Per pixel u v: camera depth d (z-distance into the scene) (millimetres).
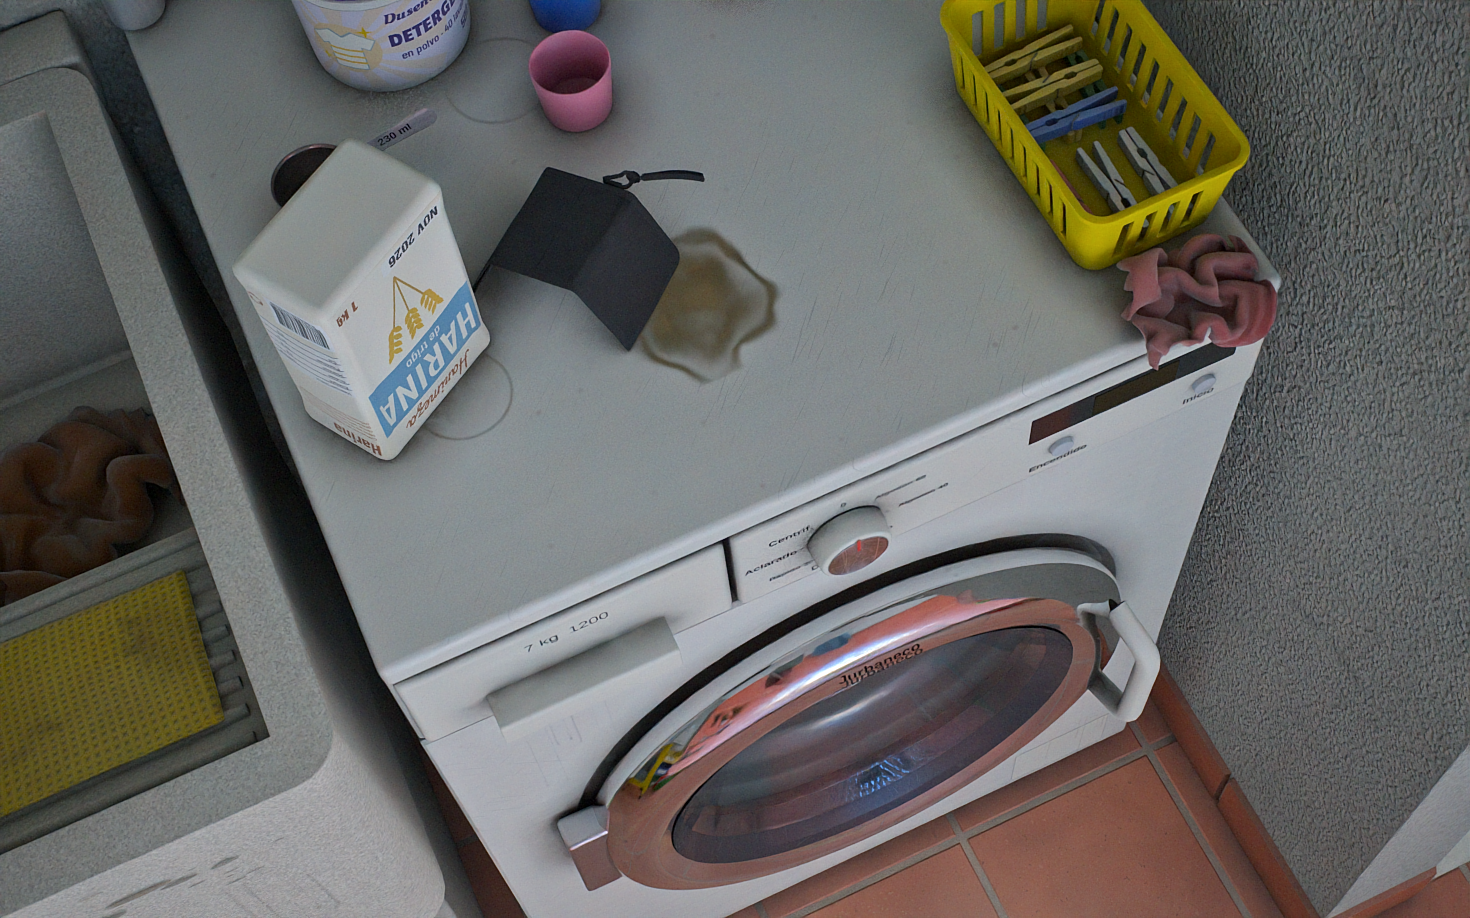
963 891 1884
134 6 1332
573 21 1312
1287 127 1221
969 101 1256
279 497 1386
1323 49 1142
